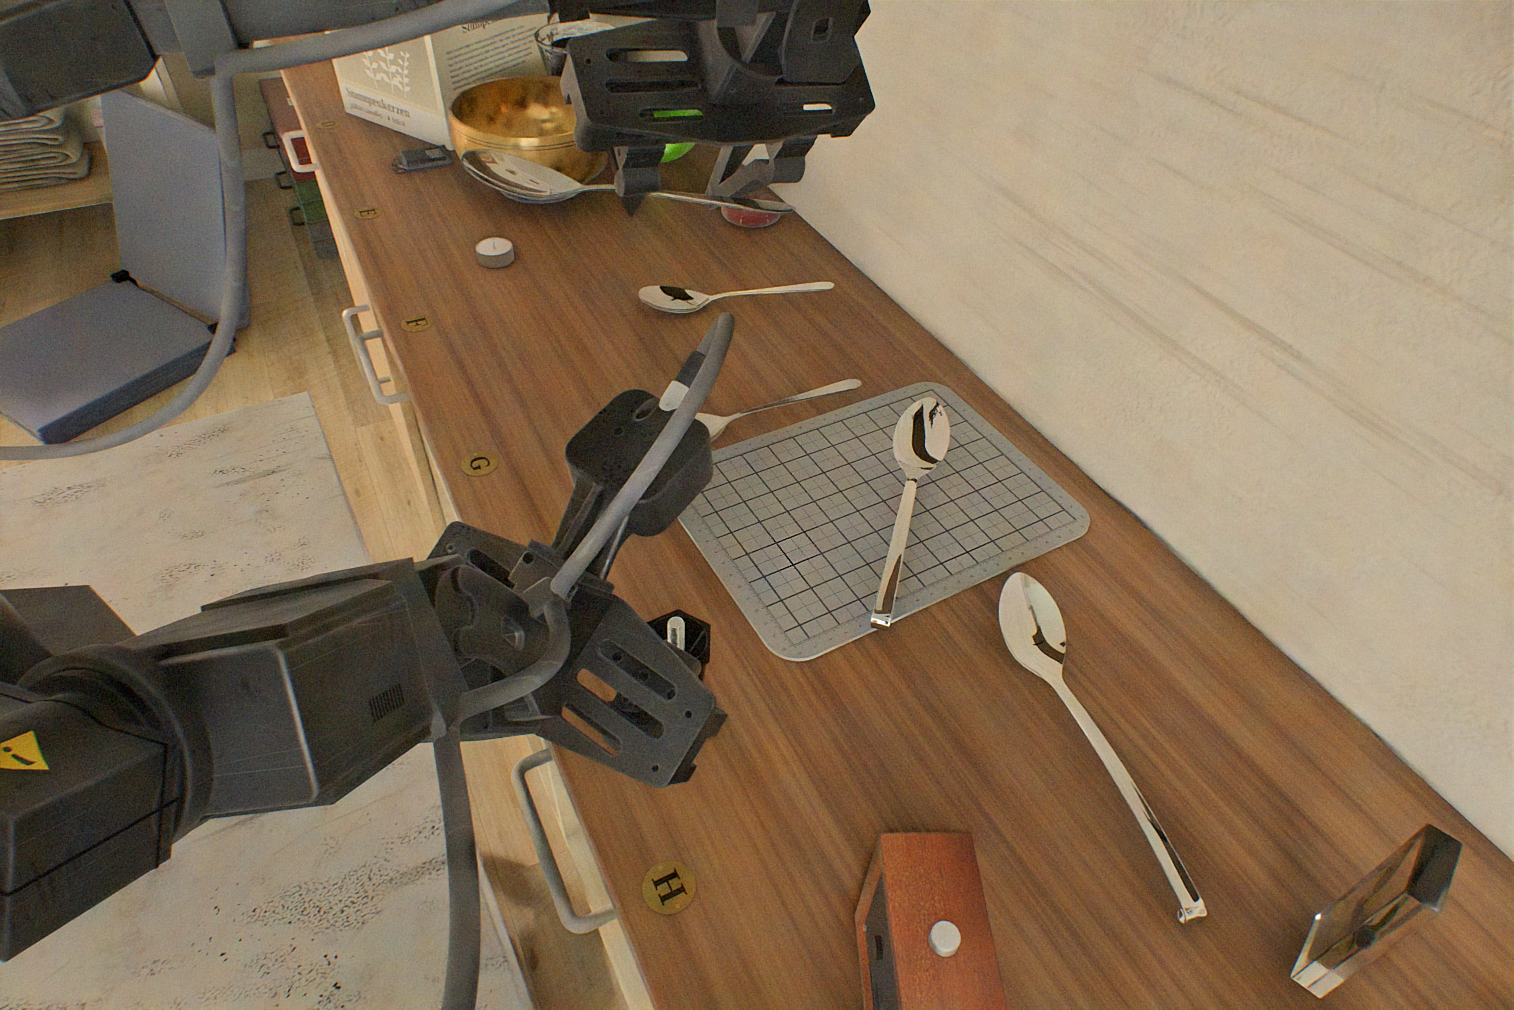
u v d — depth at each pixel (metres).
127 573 0.609
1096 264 0.711
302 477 0.682
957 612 0.667
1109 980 0.490
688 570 0.684
